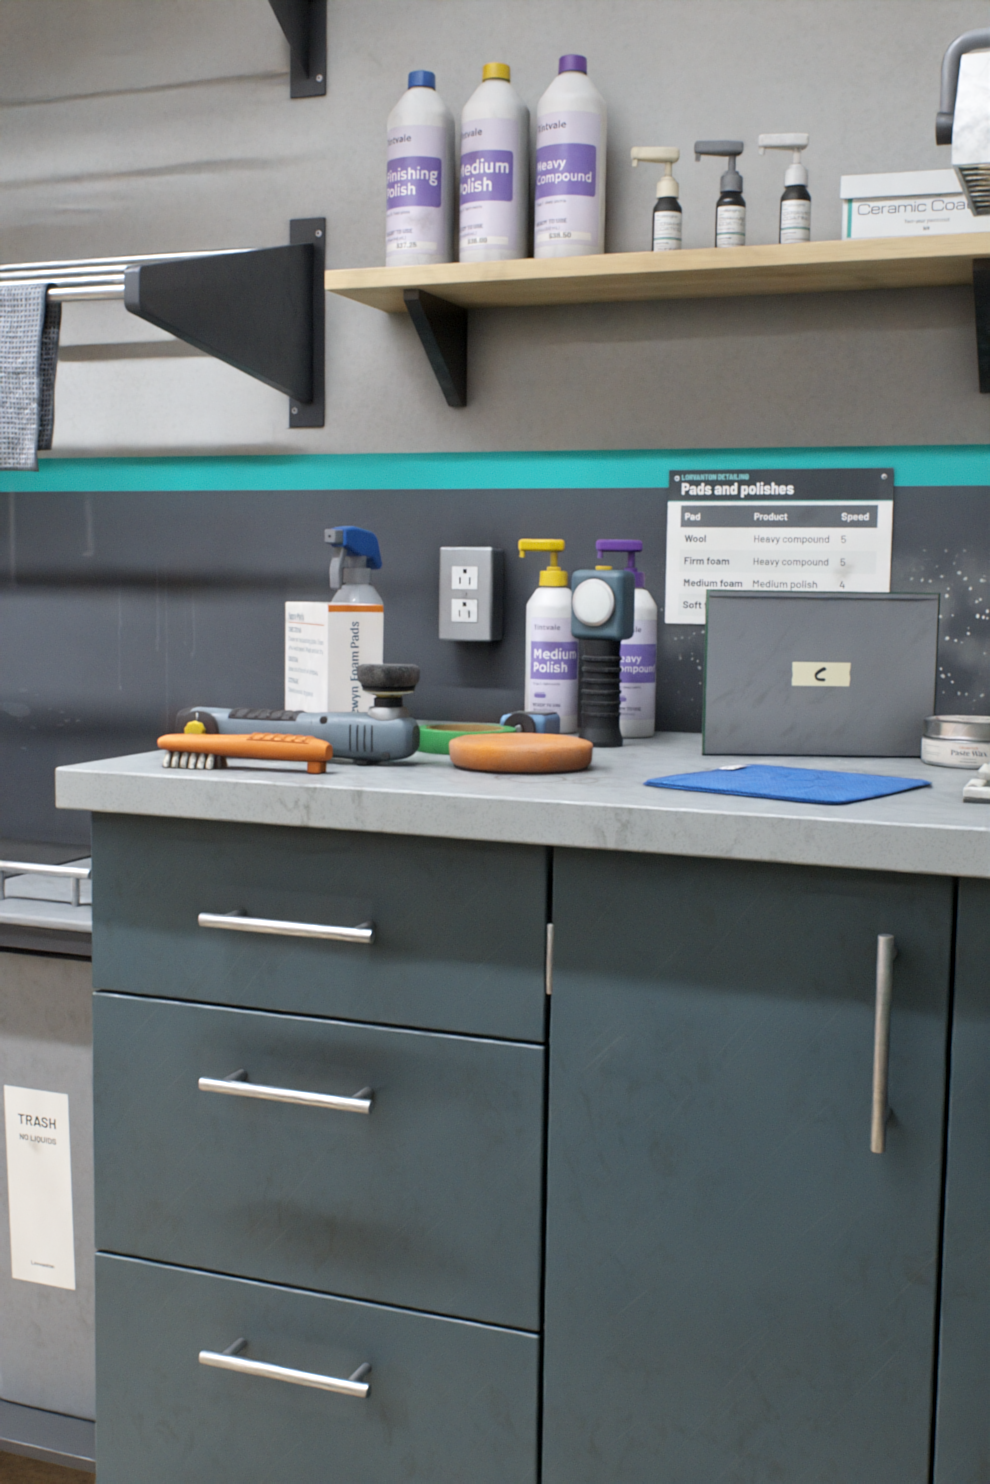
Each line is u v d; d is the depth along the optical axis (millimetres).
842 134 1842
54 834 2302
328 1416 1505
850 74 1833
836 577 1881
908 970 1283
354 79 2047
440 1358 1458
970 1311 1287
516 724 1796
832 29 1836
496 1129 1421
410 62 2019
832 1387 1332
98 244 2198
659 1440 1390
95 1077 1567
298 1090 1444
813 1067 1316
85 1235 1839
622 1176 1382
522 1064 1407
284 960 1482
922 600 1689
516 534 2019
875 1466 1325
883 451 1854
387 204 1937
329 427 2098
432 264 1920
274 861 1478
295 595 2135
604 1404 1405
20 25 2214
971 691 1840
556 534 2001
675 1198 1367
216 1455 1553
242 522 2155
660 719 1972
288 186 2091
